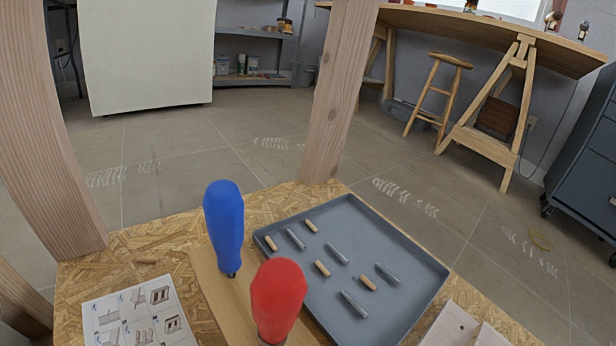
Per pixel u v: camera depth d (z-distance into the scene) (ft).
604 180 1.857
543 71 3.594
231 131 3.577
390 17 4.968
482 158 4.835
